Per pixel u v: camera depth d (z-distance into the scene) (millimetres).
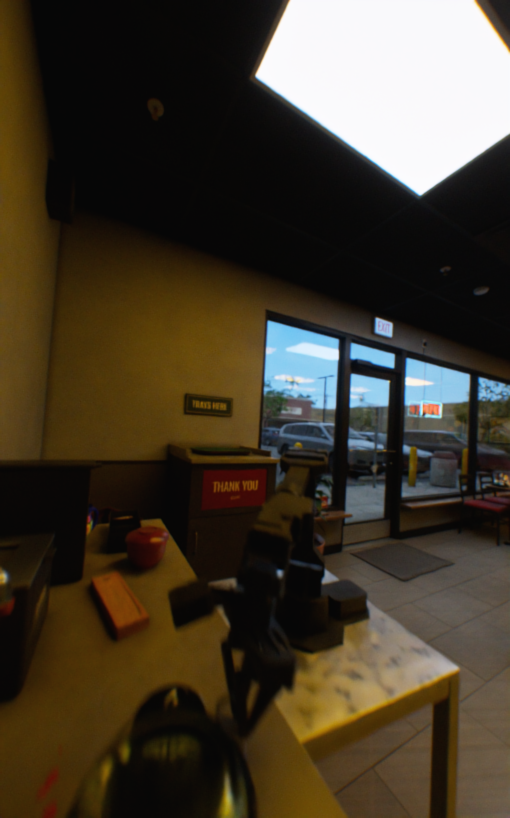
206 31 1055
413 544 3404
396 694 525
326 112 1288
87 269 1976
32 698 381
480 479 4249
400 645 650
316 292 2942
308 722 465
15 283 1079
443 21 987
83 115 1372
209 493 1749
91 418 1981
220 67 1158
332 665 582
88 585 648
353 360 3213
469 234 2009
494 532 4039
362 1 952
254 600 325
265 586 326
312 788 302
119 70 1188
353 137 1390
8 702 374
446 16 975
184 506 1769
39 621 469
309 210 1879
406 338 3635
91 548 834
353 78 1160
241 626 330
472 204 1758
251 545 369
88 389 1974
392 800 996
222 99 1271
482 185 1624
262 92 1234
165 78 1206
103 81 1230
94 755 321
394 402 3643
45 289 1597
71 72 1205
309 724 462
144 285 2152
